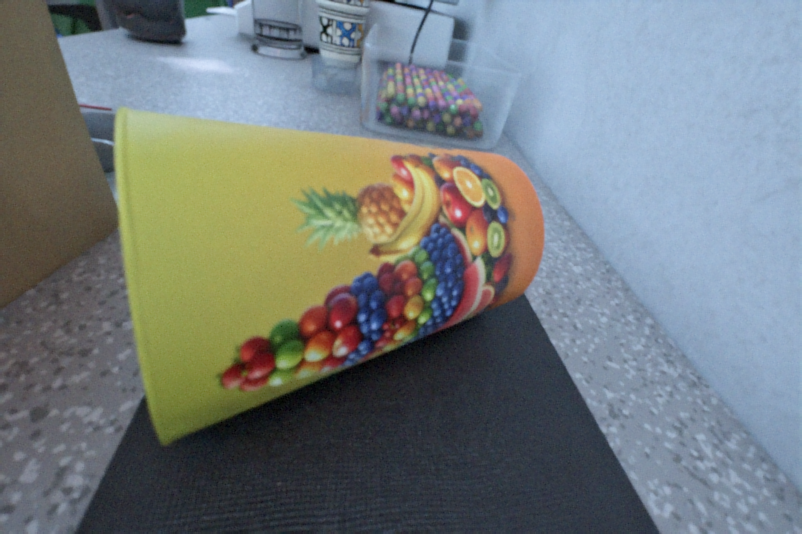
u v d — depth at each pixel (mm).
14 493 87
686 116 185
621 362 157
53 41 131
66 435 99
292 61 551
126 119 74
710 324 162
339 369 102
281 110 354
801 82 137
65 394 108
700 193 173
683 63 190
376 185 95
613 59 246
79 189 149
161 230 64
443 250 104
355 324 91
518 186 131
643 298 200
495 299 132
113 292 141
